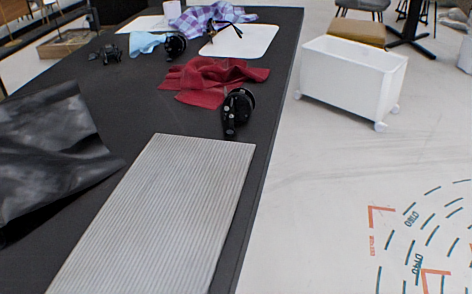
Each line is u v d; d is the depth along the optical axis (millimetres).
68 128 457
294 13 1092
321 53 1766
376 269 1094
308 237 1237
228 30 950
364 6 2481
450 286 997
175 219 376
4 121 414
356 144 1685
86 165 441
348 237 1220
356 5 2499
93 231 366
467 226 1193
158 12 1226
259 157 465
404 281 1040
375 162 1560
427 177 1447
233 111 499
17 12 4861
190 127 537
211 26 917
